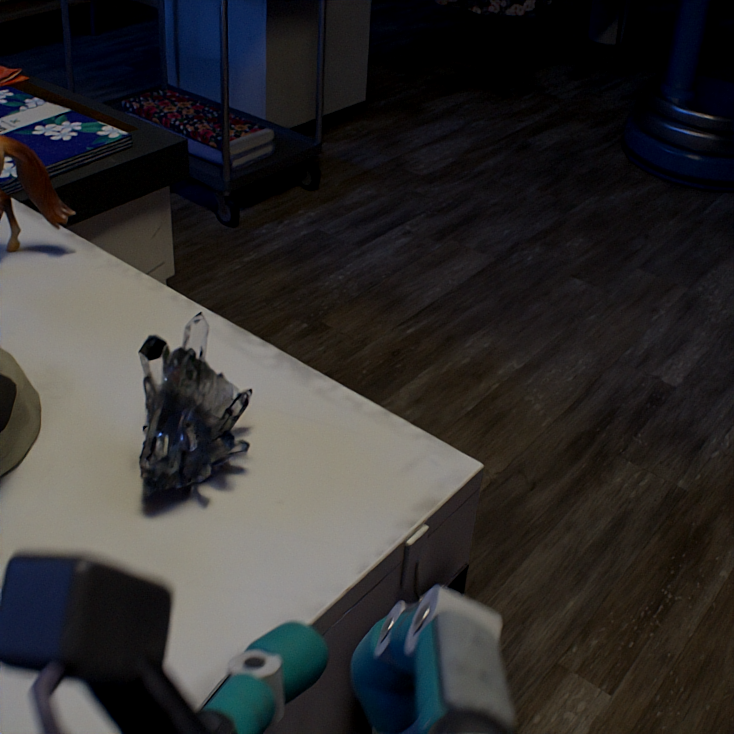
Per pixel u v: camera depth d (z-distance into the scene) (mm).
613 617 1747
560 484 2055
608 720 1555
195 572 540
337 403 680
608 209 3255
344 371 2365
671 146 3441
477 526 1935
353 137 3667
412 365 2402
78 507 577
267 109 3353
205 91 3522
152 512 578
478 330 2556
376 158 3504
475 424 2216
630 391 2359
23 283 794
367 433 654
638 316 2666
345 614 547
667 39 5269
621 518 1974
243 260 2806
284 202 3149
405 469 625
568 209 3233
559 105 4139
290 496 597
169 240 1222
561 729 1538
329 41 3474
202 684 476
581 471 2095
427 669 196
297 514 584
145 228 1176
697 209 3309
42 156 1050
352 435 651
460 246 2956
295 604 525
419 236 2996
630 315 2668
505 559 1861
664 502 2021
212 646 497
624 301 2732
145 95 3246
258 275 2737
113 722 141
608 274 2862
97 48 4502
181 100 3216
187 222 2993
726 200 3396
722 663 1661
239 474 612
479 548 1883
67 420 646
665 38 5284
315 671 272
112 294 787
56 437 631
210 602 522
